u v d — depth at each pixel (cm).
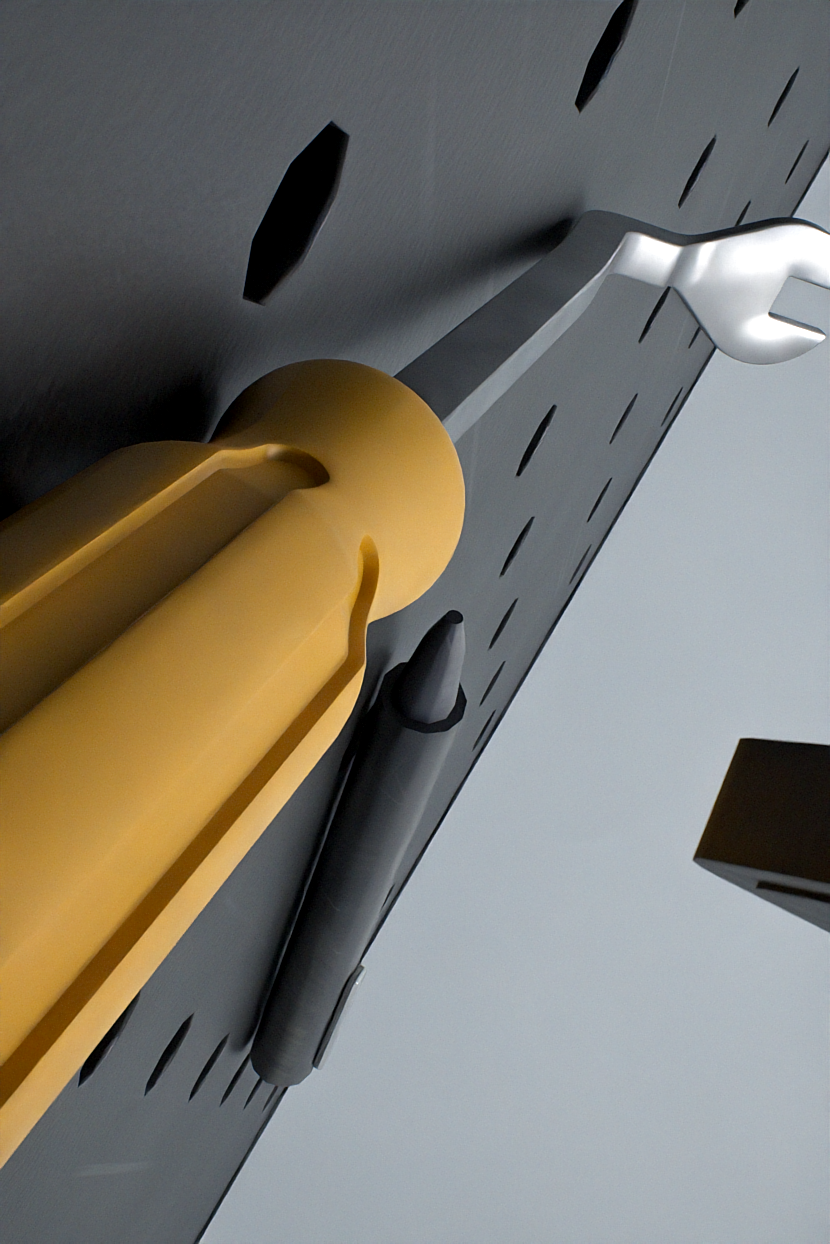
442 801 47.3
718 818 5.6
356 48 11.0
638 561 51.8
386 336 15.5
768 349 23.3
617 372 33.3
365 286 14.0
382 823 26.9
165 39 8.5
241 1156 46.6
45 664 7.4
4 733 6.7
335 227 12.5
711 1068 48.2
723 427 52.8
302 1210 47.2
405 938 49.0
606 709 50.7
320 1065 33.5
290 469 10.6
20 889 6.3
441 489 11.7
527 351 16.2
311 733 9.0
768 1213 47.2
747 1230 47.1
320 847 29.1
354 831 27.3
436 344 14.8
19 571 7.8
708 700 50.7
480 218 16.4
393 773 25.9
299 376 11.7
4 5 7.0
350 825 27.3
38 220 8.2
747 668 51.0
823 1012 48.5
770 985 48.7
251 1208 47.2
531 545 35.0
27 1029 6.5
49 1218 23.2
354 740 27.2
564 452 32.1
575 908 49.2
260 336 12.2
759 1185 47.4
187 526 8.9
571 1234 47.1
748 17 25.4
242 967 27.9
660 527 52.0
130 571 8.3
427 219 14.7
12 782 6.6
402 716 25.2
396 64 11.9
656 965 48.8
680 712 50.6
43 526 8.3
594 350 28.6
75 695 7.1
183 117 9.1
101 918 7.0
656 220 27.5
